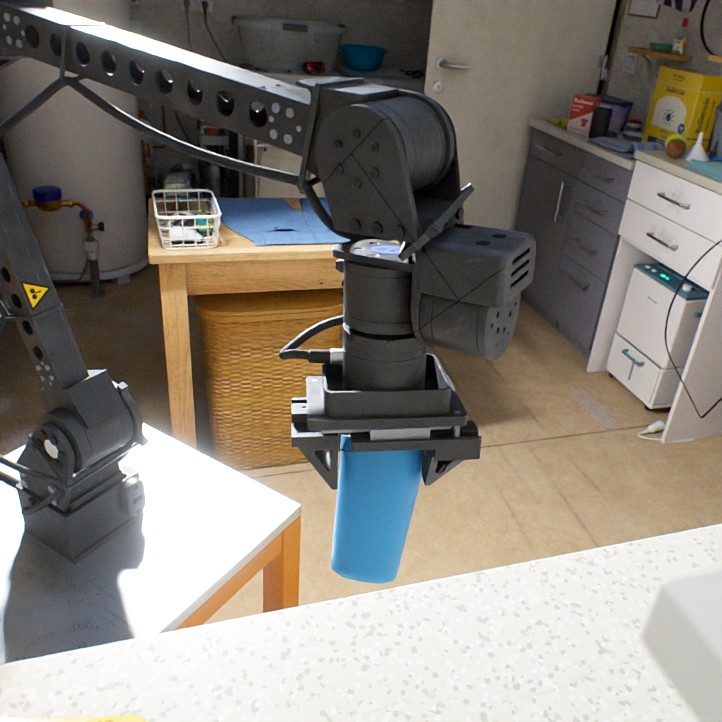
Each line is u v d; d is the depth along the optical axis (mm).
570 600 590
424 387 467
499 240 387
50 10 516
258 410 1935
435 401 443
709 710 127
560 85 3097
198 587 723
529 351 2884
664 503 2079
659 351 2426
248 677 498
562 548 1869
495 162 3186
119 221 2983
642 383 2524
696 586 137
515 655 536
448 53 2885
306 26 3603
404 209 377
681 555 651
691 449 2348
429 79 2915
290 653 519
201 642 521
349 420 435
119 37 474
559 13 2939
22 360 2463
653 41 2821
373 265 416
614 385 2693
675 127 2497
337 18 4165
